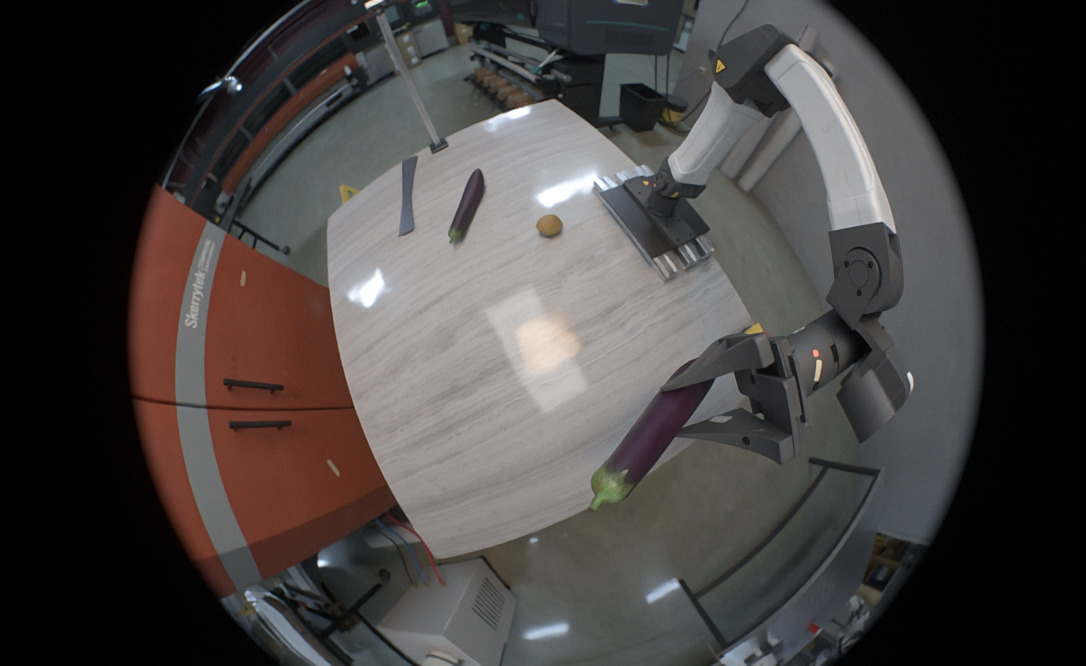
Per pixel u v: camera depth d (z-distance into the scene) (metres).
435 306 0.503
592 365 0.474
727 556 0.923
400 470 0.435
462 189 0.566
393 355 0.485
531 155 0.585
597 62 0.791
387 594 0.864
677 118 1.430
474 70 1.482
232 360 0.223
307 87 1.143
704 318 0.487
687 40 1.869
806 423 0.110
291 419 0.369
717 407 0.450
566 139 0.598
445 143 0.601
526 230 0.533
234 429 0.173
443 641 0.343
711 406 0.451
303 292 0.565
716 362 0.167
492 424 0.456
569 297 0.501
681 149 0.297
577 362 0.476
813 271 1.206
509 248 0.525
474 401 0.465
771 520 0.948
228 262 0.224
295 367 0.450
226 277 0.220
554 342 0.484
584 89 0.990
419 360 0.482
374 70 1.933
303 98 1.258
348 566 0.895
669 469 1.078
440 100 1.751
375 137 1.682
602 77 0.988
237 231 1.774
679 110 1.335
